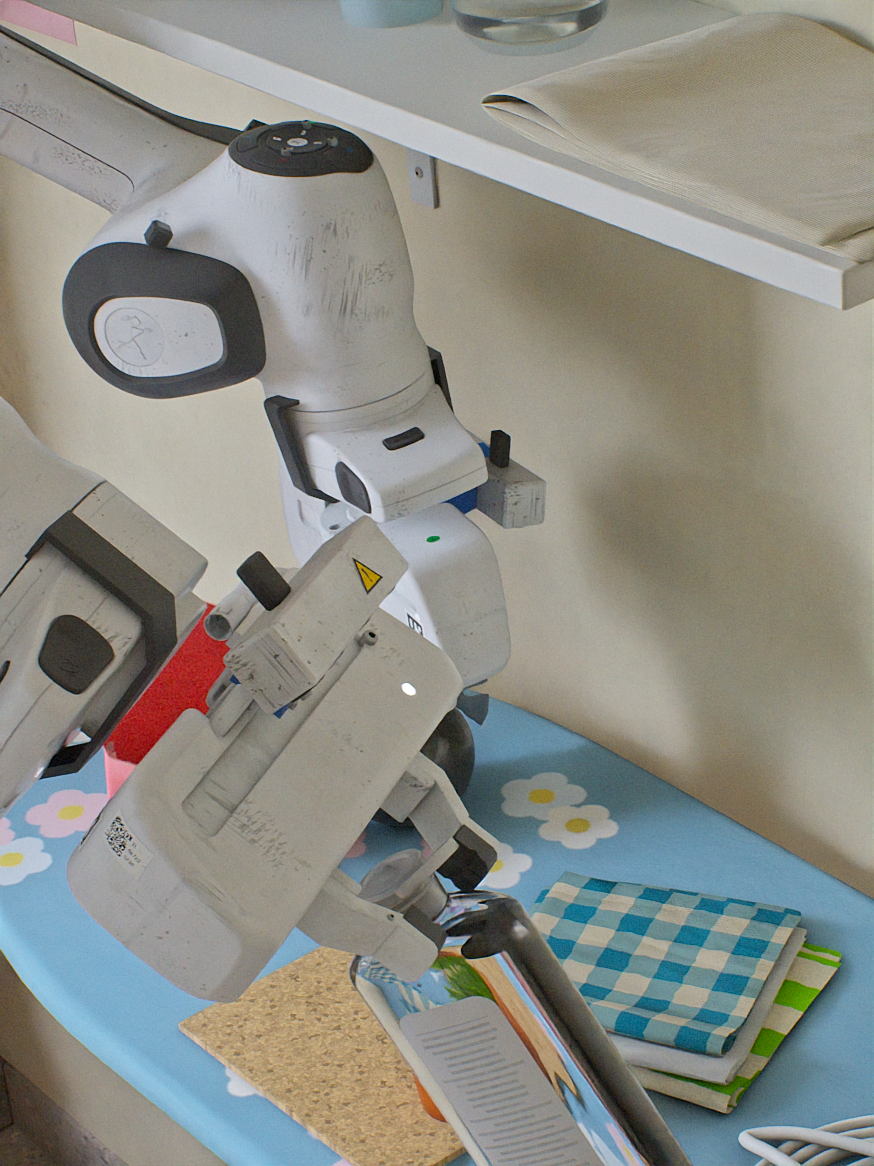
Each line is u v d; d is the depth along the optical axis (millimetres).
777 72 1348
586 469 1685
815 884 1561
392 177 1731
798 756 1626
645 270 1576
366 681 1084
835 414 1497
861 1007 1468
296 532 1656
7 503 1015
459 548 1510
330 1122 1416
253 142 1477
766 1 1426
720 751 1682
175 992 1522
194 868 961
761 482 1564
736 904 1533
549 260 1640
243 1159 1413
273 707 983
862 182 1229
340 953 1533
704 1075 1405
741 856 1588
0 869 1632
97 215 2028
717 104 1321
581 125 1299
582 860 1596
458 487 1492
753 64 1351
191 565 1032
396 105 1368
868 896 1550
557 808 1642
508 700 1840
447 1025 1061
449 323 1740
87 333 1508
